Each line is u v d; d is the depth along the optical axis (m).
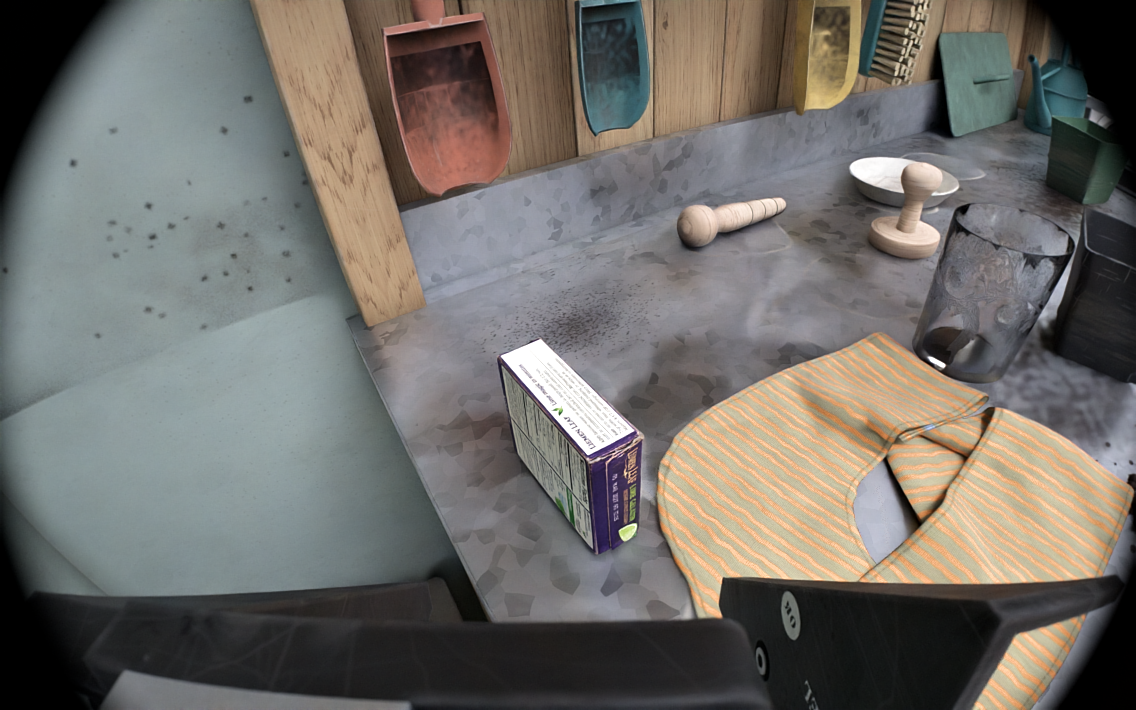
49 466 0.393
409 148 0.343
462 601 0.847
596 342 0.379
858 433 0.281
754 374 0.340
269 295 0.434
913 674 0.053
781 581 0.102
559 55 0.423
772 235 0.492
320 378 0.501
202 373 0.435
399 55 0.324
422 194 0.427
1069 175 0.529
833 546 0.237
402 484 0.635
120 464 0.432
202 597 0.064
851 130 0.651
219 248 0.392
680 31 0.467
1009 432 0.258
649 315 0.402
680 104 0.513
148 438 0.436
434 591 0.690
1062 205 0.523
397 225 0.386
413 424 0.326
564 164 0.469
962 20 0.682
